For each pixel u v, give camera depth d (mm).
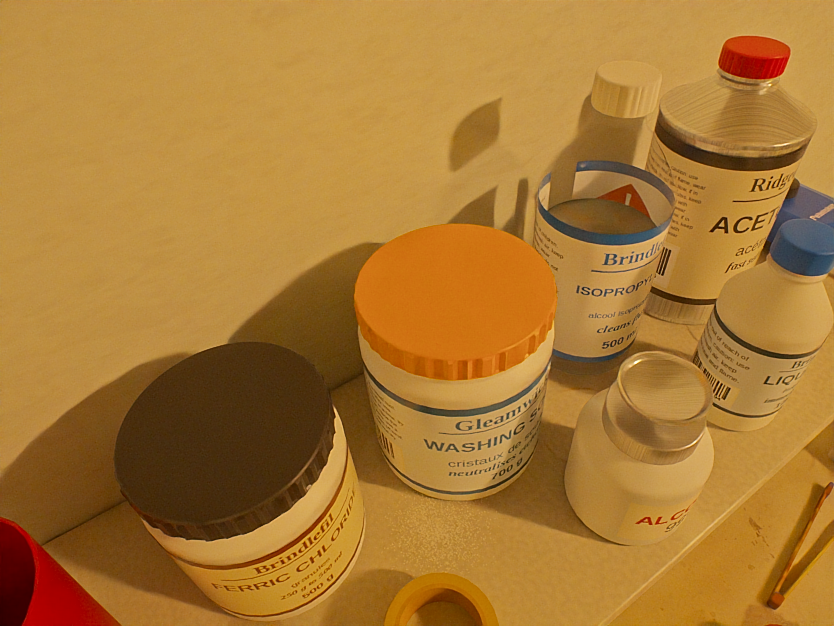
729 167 306
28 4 176
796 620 631
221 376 245
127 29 195
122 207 229
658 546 282
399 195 310
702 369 319
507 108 319
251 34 220
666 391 244
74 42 188
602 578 273
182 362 252
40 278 226
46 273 226
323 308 326
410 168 304
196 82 218
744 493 299
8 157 196
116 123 210
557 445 328
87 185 217
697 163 315
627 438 242
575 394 354
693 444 238
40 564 196
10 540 220
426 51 268
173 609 275
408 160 300
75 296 239
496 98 310
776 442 319
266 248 281
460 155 319
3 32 176
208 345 294
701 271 357
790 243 255
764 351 279
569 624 259
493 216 365
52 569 205
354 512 266
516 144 340
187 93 219
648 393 243
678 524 274
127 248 240
